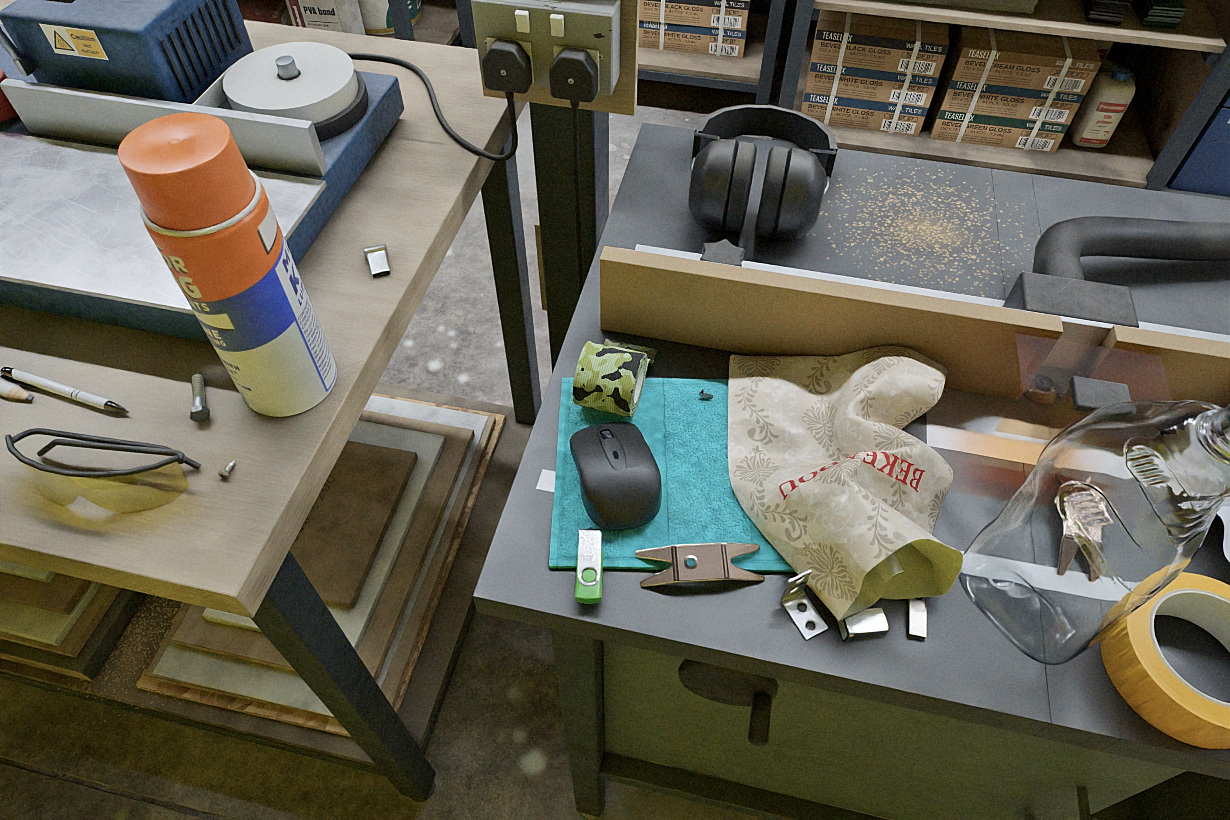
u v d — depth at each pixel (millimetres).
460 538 1443
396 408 1596
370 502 1400
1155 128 2212
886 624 575
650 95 2652
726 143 795
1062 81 2038
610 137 2503
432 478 1473
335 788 1340
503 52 815
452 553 1422
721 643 573
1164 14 1880
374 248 813
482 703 1428
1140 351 638
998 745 772
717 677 653
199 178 517
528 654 1483
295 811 1318
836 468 583
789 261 823
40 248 738
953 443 682
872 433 636
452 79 1035
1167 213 874
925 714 754
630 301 722
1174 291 798
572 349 747
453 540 1433
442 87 1023
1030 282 683
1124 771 752
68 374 725
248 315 601
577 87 827
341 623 1282
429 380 1890
